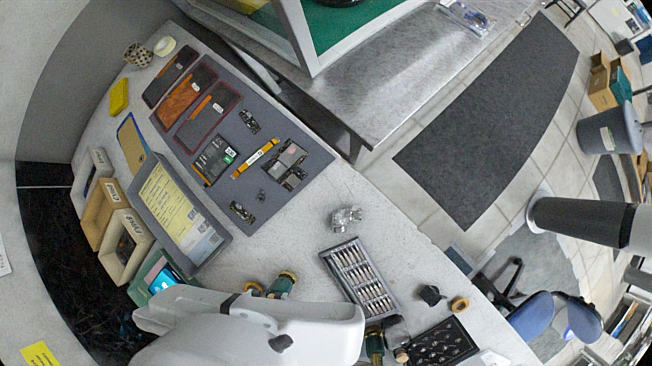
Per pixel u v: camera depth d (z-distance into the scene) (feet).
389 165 3.666
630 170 2.355
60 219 0.969
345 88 0.995
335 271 0.963
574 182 3.013
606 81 1.940
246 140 1.040
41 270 0.557
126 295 1.106
